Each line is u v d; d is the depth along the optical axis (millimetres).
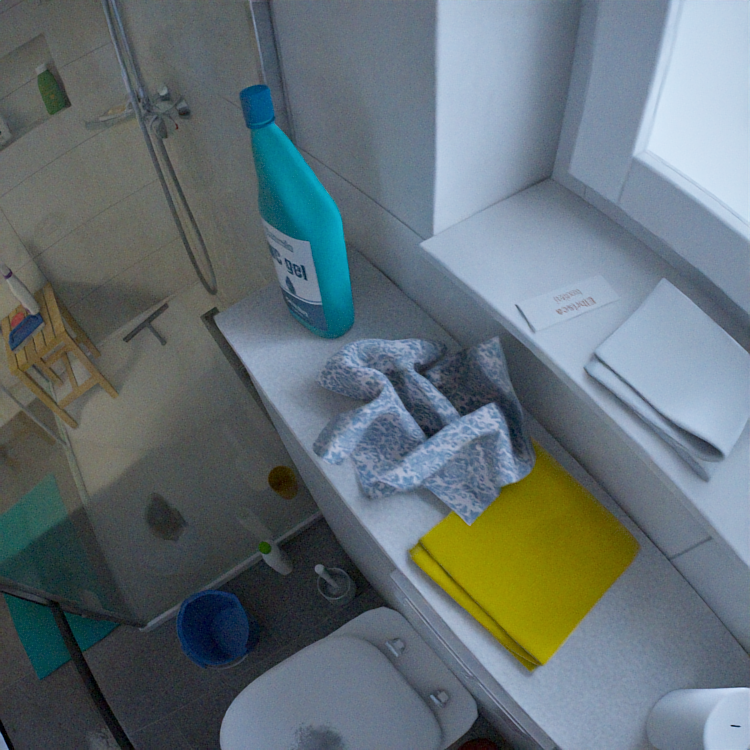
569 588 360
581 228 429
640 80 291
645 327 352
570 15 307
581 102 378
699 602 346
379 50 319
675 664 319
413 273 501
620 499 399
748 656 307
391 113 363
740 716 213
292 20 377
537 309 375
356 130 421
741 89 238
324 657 891
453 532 392
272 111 339
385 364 435
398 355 425
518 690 327
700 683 304
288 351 508
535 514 395
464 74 305
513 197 454
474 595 363
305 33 377
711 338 334
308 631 1335
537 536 386
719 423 291
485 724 1154
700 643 325
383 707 828
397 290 544
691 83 274
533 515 395
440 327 515
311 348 508
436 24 258
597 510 382
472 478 403
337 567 1439
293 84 459
